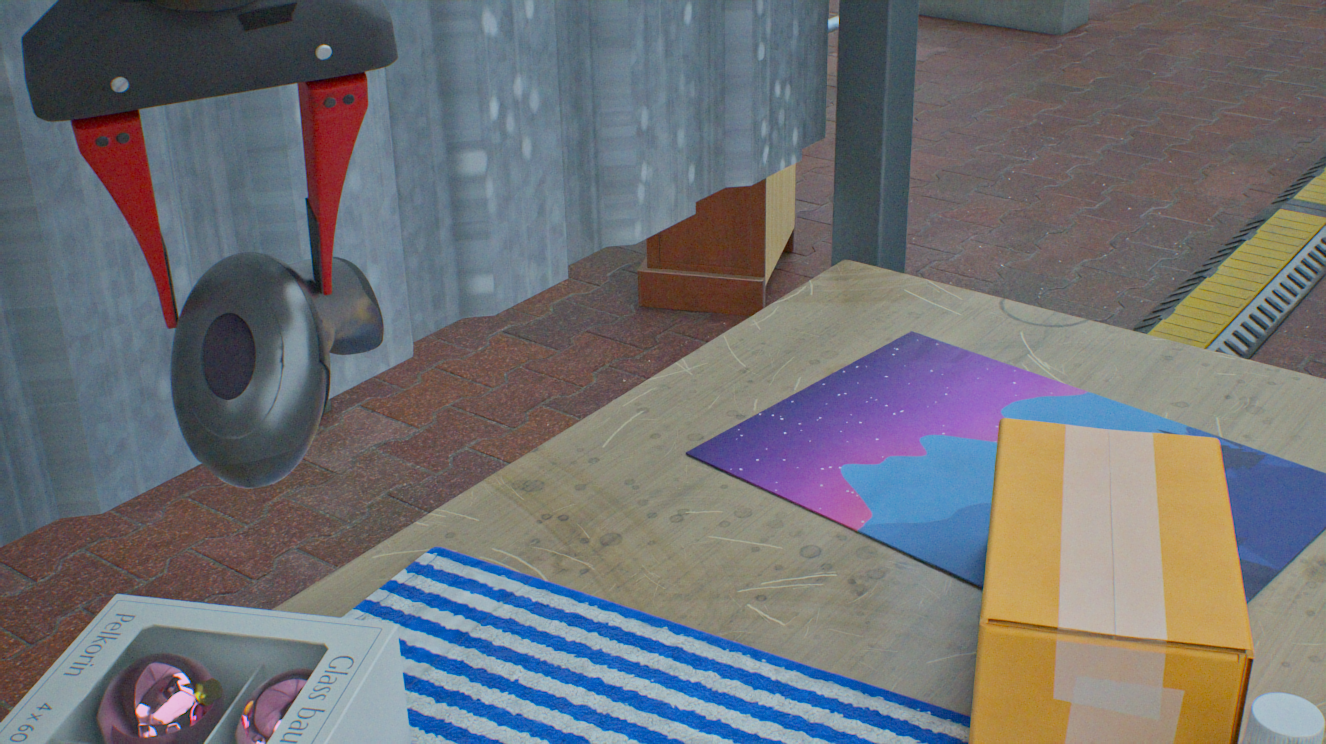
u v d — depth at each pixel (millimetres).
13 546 2532
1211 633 709
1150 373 1139
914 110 4566
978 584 899
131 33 514
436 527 965
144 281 798
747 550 937
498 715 797
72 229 757
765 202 3191
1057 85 4774
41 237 744
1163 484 830
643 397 1117
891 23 1275
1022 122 4452
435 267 994
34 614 2362
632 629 862
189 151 818
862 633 861
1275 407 1090
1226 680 705
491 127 981
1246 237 3524
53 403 782
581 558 932
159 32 518
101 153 545
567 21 1036
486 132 979
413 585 903
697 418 1087
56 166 741
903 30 1294
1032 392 1111
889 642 854
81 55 513
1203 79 4809
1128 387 1120
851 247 1379
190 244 834
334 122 578
